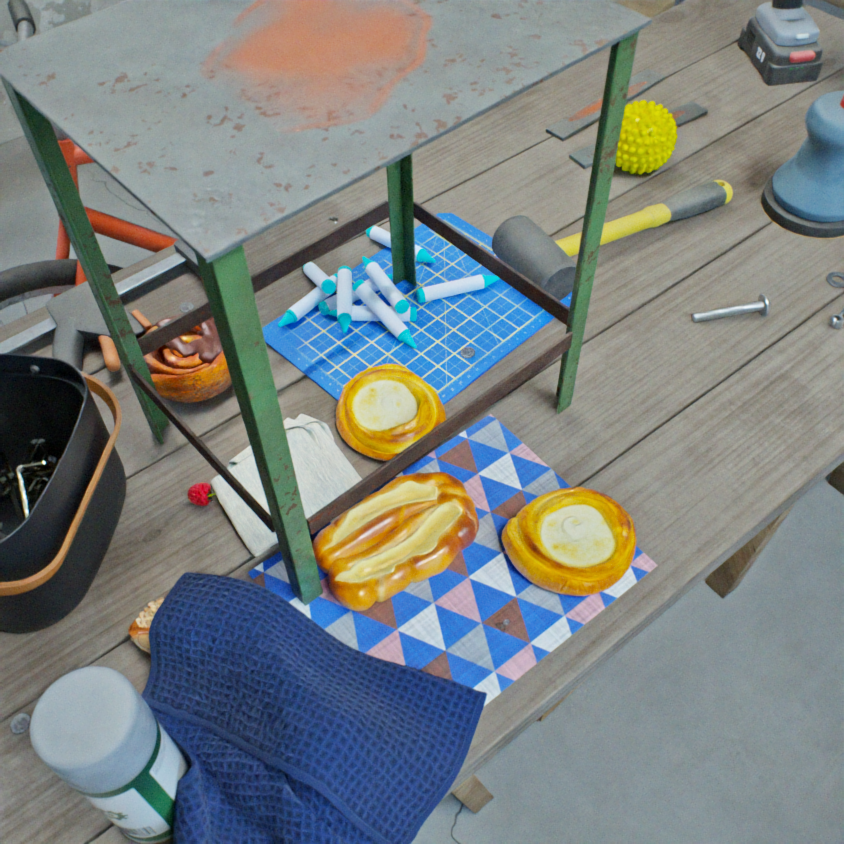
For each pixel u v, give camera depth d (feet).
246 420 1.869
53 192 2.102
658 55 4.278
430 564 2.481
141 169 1.598
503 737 2.260
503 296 3.244
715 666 4.930
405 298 3.251
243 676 2.223
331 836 2.027
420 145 1.631
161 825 2.042
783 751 4.632
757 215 3.510
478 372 3.014
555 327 3.152
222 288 1.531
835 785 4.519
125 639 2.455
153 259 3.438
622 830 4.412
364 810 2.073
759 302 3.126
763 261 3.341
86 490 2.392
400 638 2.421
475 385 2.991
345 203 3.625
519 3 1.945
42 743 1.692
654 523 2.634
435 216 2.936
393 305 3.112
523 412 2.913
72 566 2.380
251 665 2.210
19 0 4.650
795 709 4.768
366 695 2.226
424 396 2.830
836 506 5.562
